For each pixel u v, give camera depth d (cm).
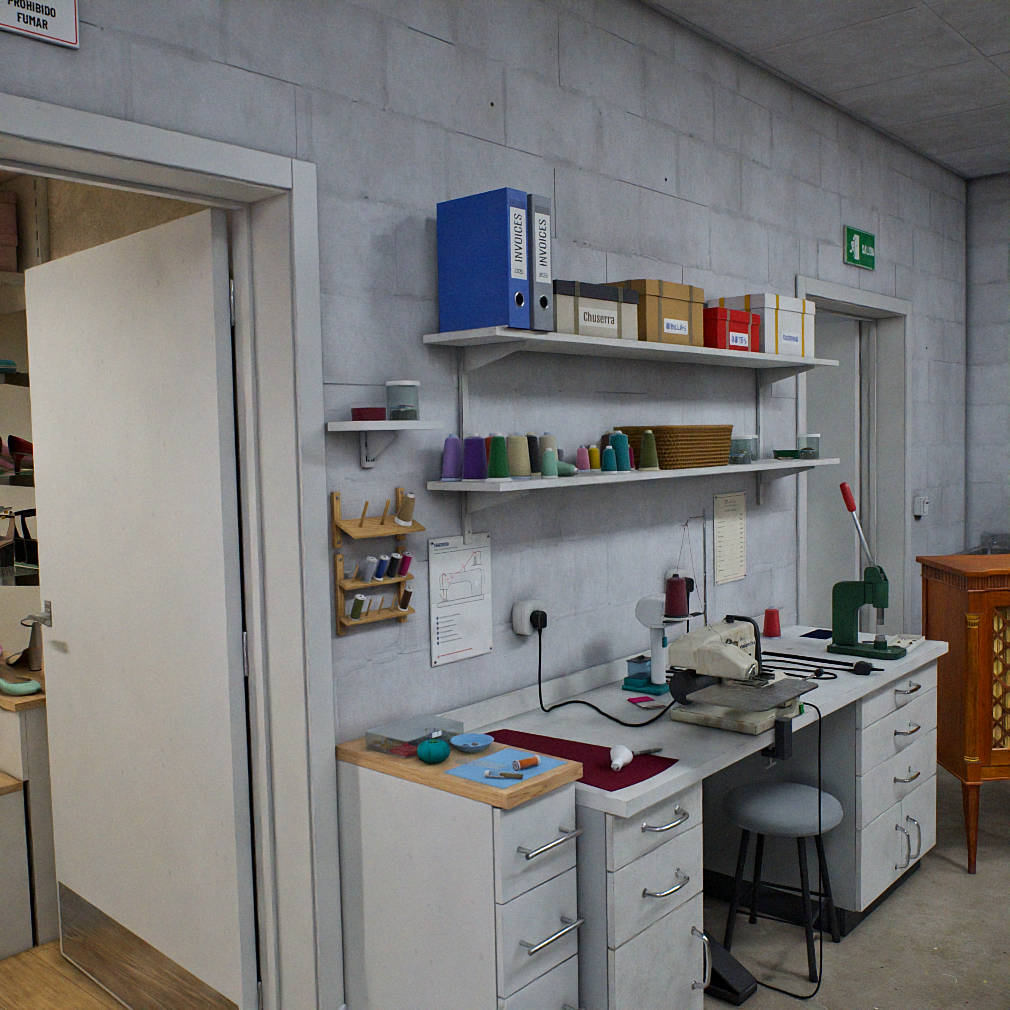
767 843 322.2
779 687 237.0
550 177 274.9
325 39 217.0
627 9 299.6
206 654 233.5
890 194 454.0
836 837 306.9
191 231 226.9
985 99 401.2
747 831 295.1
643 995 215.5
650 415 313.8
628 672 305.4
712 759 227.7
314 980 221.3
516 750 217.3
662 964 220.8
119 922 275.2
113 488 261.2
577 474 264.6
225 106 199.3
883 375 476.8
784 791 302.9
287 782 223.1
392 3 230.9
